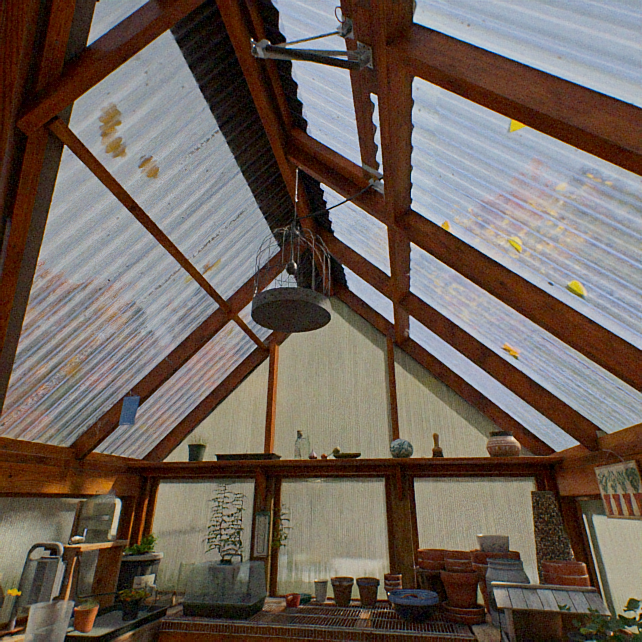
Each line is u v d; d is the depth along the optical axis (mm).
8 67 909
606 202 872
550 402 1658
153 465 2242
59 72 1043
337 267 2570
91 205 1360
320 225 2228
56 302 1470
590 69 714
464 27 823
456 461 1971
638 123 671
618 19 636
